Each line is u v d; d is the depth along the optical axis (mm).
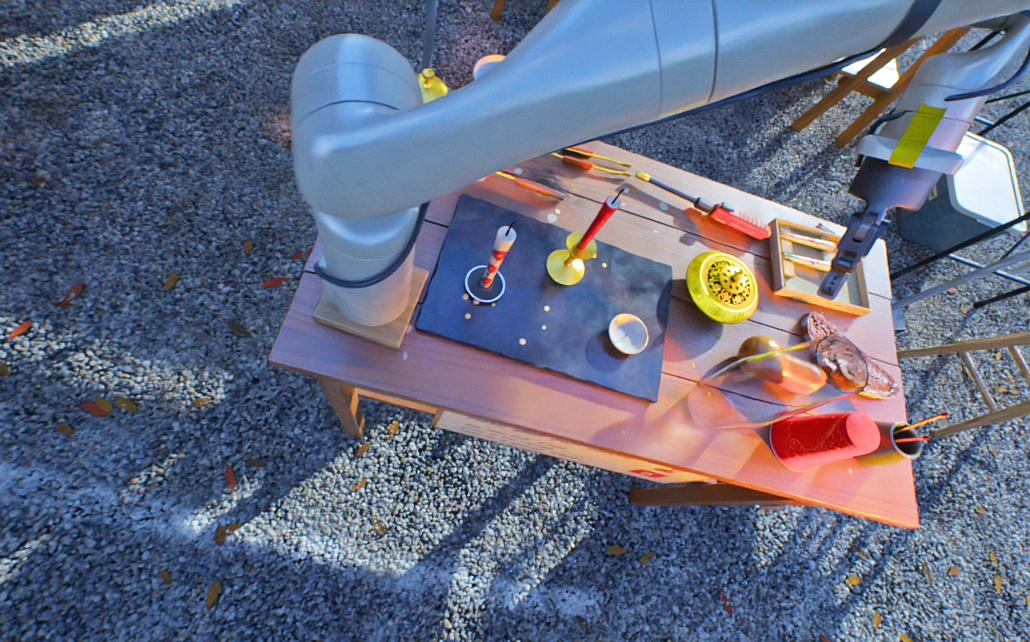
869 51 293
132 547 1104
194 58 1580
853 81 1882
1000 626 1526
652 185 787
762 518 1471
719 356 702
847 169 2135
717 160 1975
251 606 1109
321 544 1189
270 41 1671
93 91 1456
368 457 1288
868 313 798
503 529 1297
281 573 1149
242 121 1545
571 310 660
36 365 1181
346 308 551
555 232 699
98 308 1253
